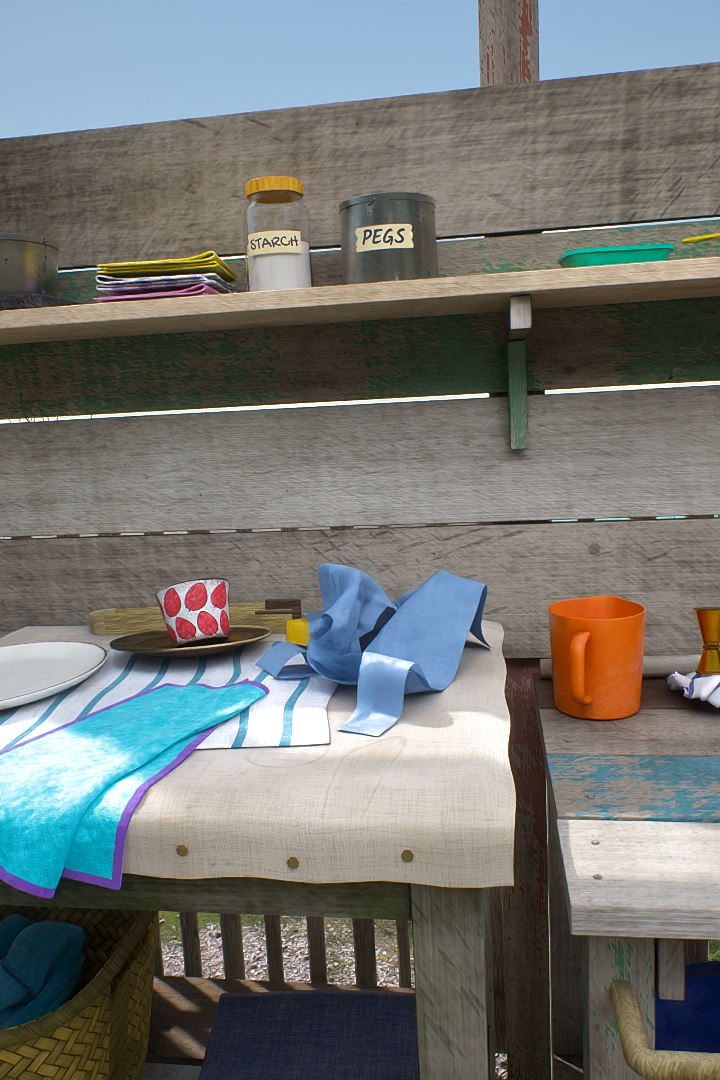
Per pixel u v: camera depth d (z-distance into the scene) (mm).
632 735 978
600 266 958
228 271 1147
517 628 1231
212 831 673
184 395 1246
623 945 684
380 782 694
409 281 989
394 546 1238
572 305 1135
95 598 1318
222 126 1177
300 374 1217
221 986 1317
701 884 674
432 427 1203
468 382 1186
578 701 990
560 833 766
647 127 1101
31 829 685
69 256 1237
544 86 1111
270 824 666
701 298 1125
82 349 1257
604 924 655
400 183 1156
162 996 1301
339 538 1247
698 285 999
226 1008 1109
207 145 1183
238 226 1195
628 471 1174
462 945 689
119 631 1220
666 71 1087
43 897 680
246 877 715
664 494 1172
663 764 896
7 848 686
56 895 745
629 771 883
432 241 1048
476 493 1209
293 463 1239
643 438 1164
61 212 1228
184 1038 1210
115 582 1309
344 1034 1043
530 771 1285
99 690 966
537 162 1127
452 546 1226
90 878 687
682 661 1155
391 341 1192
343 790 682
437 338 1182
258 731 813
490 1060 1251
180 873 683
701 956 1415
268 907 717
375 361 1199
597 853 728
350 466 1228
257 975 1773
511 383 1151
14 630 1347
